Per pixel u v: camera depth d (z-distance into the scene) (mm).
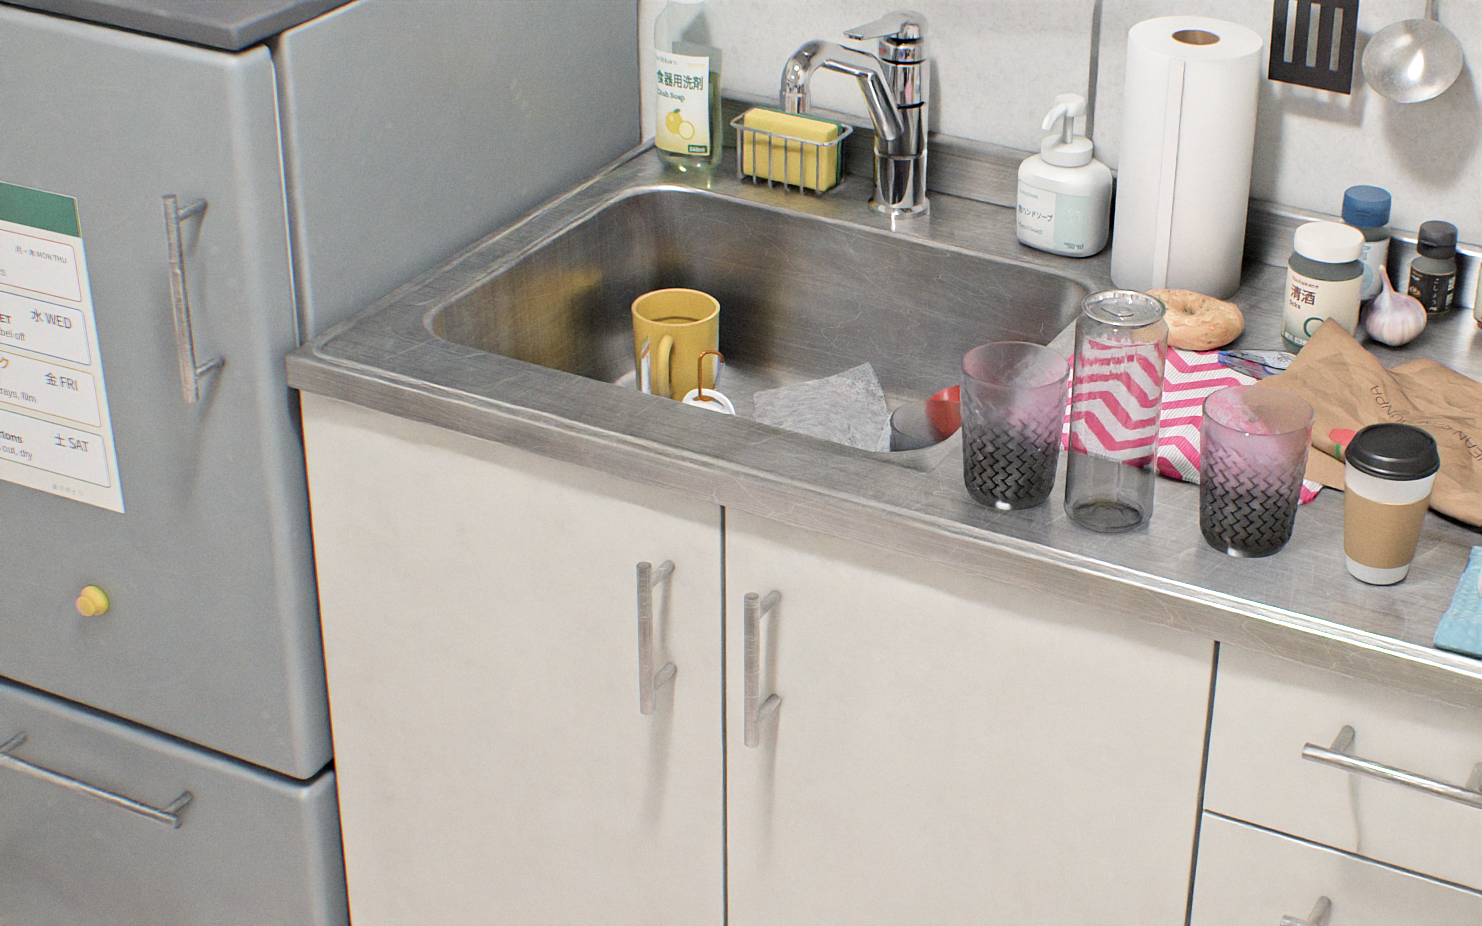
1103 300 1806
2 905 2523
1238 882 1874
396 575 2110
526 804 2161
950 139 2380
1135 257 2197
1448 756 1750
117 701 2305
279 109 2003
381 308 2123
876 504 1865
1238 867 1868
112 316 2093
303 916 2323
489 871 2218
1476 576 1806
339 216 2088
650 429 1957
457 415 1990
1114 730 1862
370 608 2140
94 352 2119
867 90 2242
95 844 2412
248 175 1970
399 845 2254
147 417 2127
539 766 2135
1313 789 1810
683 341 2339
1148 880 1909
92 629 2277
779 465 1915
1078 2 2275
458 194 2240
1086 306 1785
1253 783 1830
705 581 1968
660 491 1948
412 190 2175
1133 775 1872
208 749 2299
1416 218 2227
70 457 2188
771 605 1929
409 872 2264
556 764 2125
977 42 2335
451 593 2091
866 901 2041
